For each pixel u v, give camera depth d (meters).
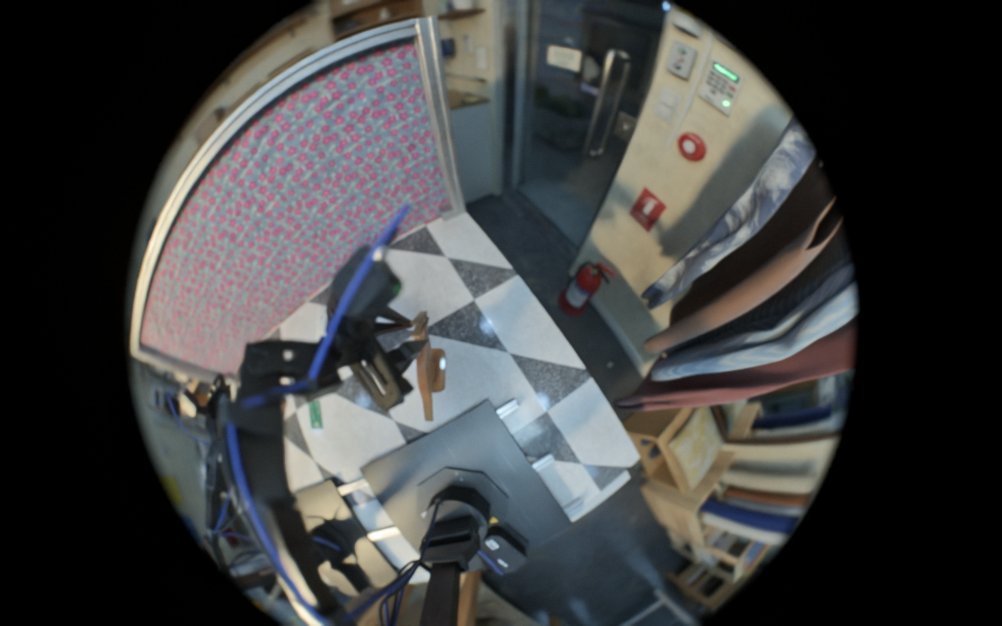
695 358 0.293
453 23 0.463
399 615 0.358
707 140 0.269
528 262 1.484
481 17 0.359
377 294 0.141
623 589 0.594
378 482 0.391
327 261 0.537
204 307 0.262
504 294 0.566
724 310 0.198
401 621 0.320
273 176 0.242
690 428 0.642
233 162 0.135
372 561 0.299
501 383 0.494
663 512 0.729
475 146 1.244
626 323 1.151
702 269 0.200
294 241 0.408
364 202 0.467
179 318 0.174
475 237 0.632
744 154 0.183
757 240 0.179
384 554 0.331
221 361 0.414
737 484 0.387
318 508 0.346
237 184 0.179
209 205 0.141
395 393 0.184
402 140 0.379
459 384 0.495
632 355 1.217
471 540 0.232
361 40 0.101
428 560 0.187
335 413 0.470
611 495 0.959
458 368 0.507
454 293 0.571
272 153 0.200
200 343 0.290
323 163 0.309
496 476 0.401
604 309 1.283
